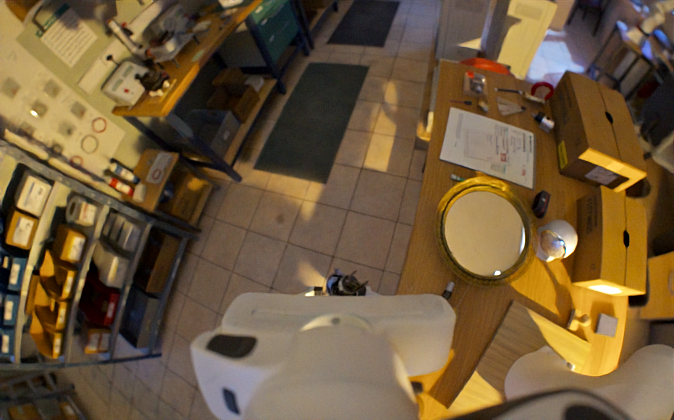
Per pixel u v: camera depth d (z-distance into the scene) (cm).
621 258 37.1
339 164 166.0
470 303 52.7
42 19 47.9
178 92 99.2
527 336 45.5
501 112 68.5
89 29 75.2
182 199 148.4
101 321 96.5
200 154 164.1
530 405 5.5
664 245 85.5
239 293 146.3
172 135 161.7
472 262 52.4
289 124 185.5
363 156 165.1
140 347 121.8
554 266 50.7
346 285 25.8
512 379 40.8
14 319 46.1
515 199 59.0
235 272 151.6
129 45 96.5
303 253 148.8
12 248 52.4
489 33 149.0
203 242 163.2
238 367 10.6
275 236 155.6
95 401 127.0
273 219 160.0
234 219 165.1
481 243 53.4
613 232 39.7
